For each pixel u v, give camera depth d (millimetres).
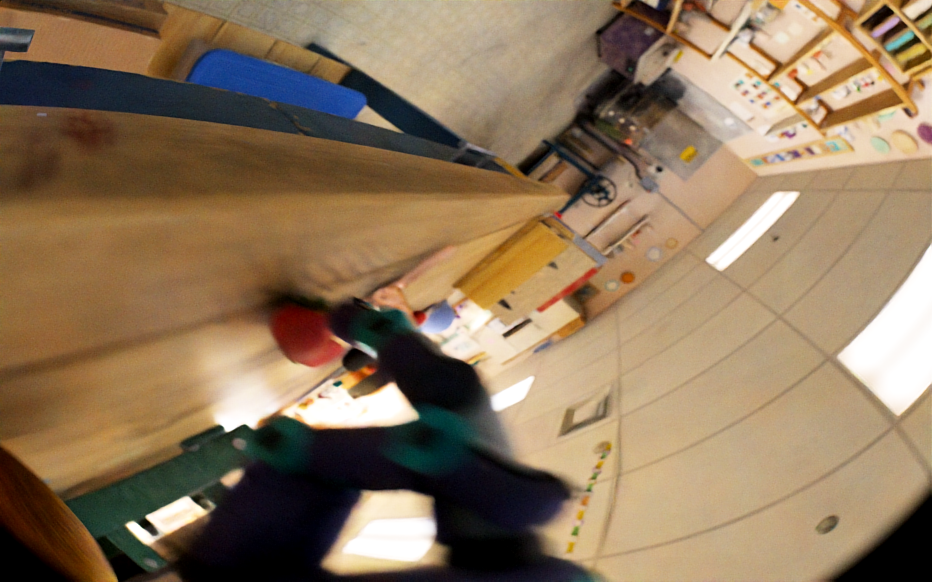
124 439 98
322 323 104
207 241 57
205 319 80
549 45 1878
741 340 1457
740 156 3356
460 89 1725
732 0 1224
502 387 4139
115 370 59
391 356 72
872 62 556
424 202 129
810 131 1704
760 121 2295
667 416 1372
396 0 929
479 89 1853
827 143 1579
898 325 479
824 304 1029
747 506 432
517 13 1386
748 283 1904
